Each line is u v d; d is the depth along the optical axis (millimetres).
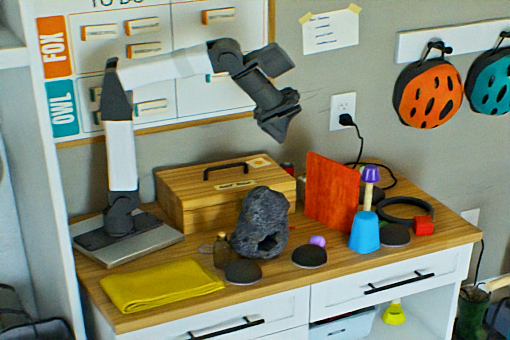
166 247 2219
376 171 2289
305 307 2239
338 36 2382
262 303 2160
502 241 3214
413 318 2721
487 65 2614
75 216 2316
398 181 2565
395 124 2655
